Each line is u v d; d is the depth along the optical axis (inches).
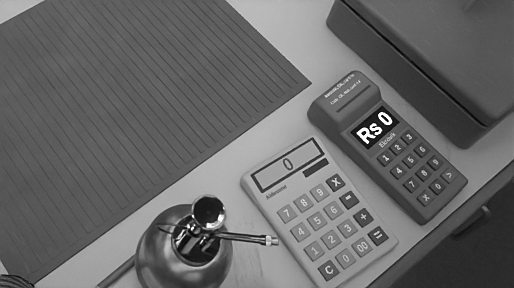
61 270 27.03
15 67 32.81
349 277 26.65
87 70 32.74
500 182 29.74
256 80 32.63
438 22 30.84
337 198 28.53
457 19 30.97
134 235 27.96
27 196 28.75
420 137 29.80
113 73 32.67
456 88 28.90
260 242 21.58
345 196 28.47
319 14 35.37
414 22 30.81
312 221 27.78
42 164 29.67
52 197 28.74
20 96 31.77
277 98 32.03
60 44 33.71
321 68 33.27
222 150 30.43
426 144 29.62
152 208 28.69
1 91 31.92
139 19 34.73
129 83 32.37
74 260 27.28
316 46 34.09
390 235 27.68
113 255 27.44
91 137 30.57
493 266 62.19
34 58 33.11
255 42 33.98
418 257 27.63
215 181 29.50
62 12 34.91
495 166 30.21
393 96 32.36
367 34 32.22
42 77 32.49
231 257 24.24
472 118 28.94
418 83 30.77
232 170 29.84
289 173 28.94
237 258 27.46
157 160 29.94
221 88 32.31
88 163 29.74
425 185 28.51
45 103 31.56
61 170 29.51
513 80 28.97
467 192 29.42
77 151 30.13
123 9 35.11
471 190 29.48
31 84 32.19
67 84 32.23
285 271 27.18
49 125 30.86
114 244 27.71
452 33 30.46
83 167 29.62
